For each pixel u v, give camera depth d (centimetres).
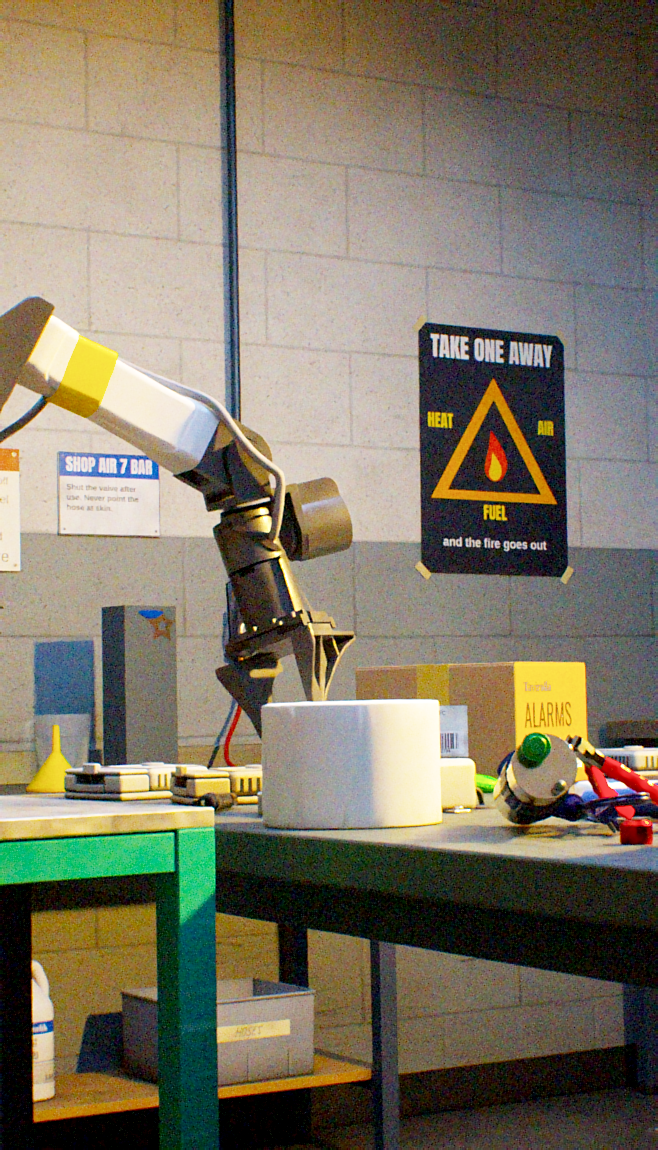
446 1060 477.4
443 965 478.5
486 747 246.7
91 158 446.5
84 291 443.7
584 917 131.7
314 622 182.2
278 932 457.5
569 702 254.5
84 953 433.6
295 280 470.4
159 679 411.4
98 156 447.4
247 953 452.9
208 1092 163.4
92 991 433.9
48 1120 426.7
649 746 493.1
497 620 492.5
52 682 434.0
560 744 154.4
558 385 506.1
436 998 476.9
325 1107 459.8
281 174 470.4
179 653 449.4
